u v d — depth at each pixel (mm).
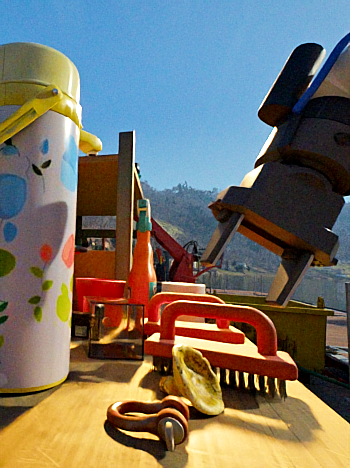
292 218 311
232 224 323
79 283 685
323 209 314
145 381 357
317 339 2905
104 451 218
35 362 306
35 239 315
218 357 346
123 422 242
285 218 311
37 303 311
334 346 4646
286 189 319
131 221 850
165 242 9914
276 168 324
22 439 227
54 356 319
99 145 428
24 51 335
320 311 2849
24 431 238
